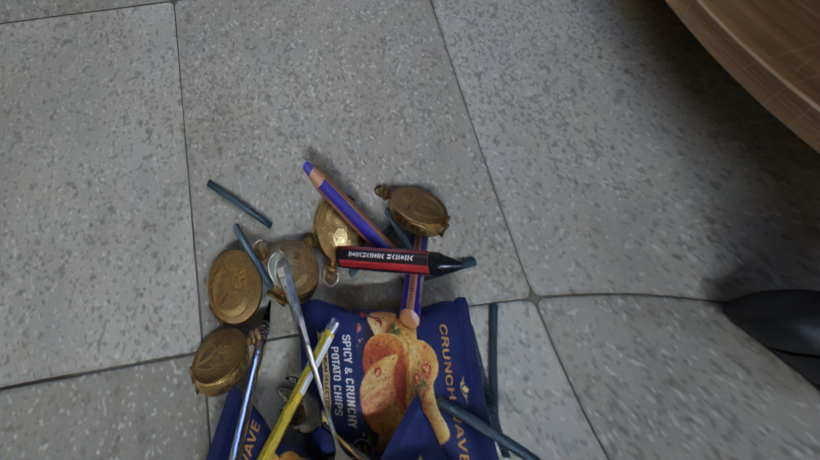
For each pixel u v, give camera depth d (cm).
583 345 44.4
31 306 45.6
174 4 58.8
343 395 39.3
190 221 48.5
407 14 57.9
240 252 45.5
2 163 51.1
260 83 54.5
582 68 55.0
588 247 47.5
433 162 50.8
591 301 45.7
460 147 51.4
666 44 56.1
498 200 49.2
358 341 40.1
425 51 55.9
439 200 47.3
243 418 37.5
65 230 48.3
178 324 44.9
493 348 43.5
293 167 50.6
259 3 58.7
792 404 44.2
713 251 47.9
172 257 47.2
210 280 45.2
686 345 44.9
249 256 44.9
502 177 50.1
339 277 46.4
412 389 38.1
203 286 46.1
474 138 51.8
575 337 44.6
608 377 43.6
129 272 46.7
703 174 50.5
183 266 46.9
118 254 47.4
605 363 44.0
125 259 47.2
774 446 43.2
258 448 37.3
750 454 42.8
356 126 52.4
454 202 49.1
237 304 43.8
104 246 47.7
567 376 43.4
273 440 36.7
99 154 51.4
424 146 51.5
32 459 41.0
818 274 47.8
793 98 39.7
